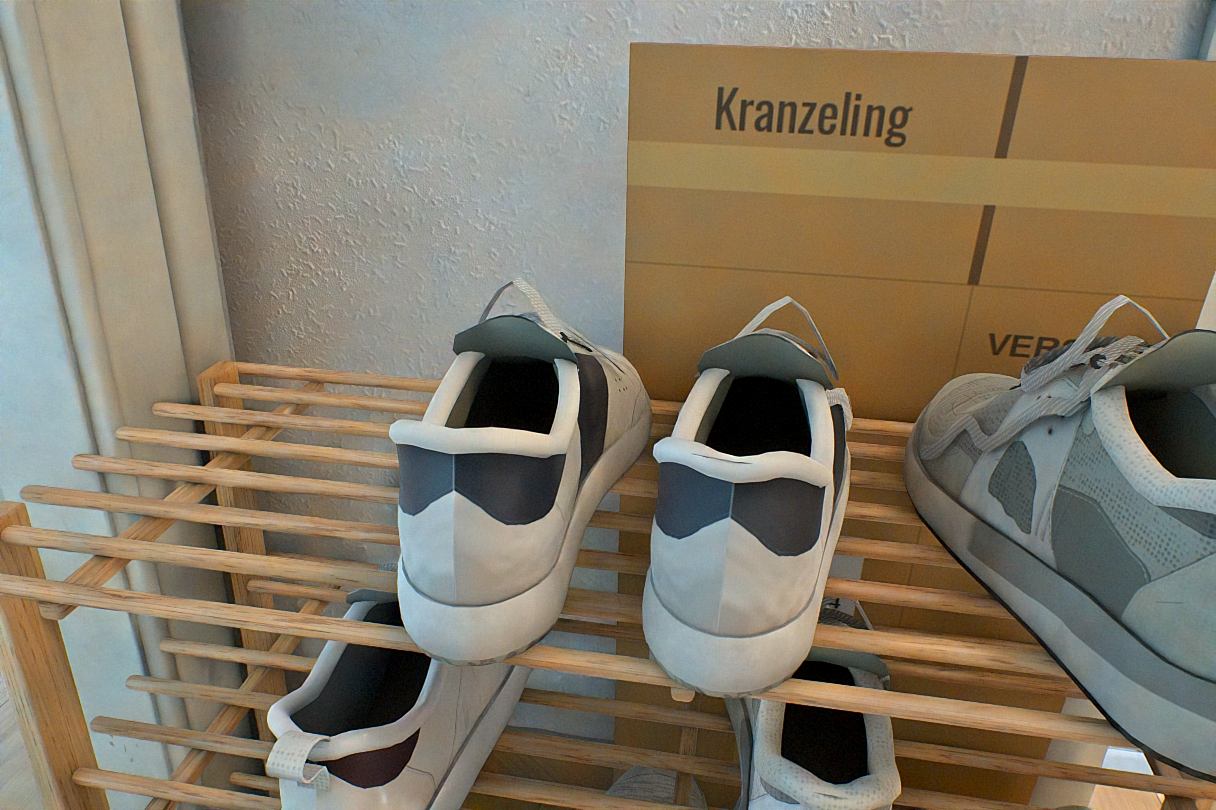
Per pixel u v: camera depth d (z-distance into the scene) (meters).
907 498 0.639
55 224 0.534
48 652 0.502
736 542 0.335
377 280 0.698
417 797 0.451
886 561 0.667
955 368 0.588
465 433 0.336
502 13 0.604
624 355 0.624
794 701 0.368
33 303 0.552
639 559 0.449
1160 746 0.330
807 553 0.350
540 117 0.628
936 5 0.560
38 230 0.532
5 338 0.566
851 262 0.567
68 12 0.521
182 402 0.656
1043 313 0.561
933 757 0.560
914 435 0.525
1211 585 0.311
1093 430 0.374
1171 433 0.400
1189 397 0.386
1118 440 0.353
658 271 0.591
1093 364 0.384
